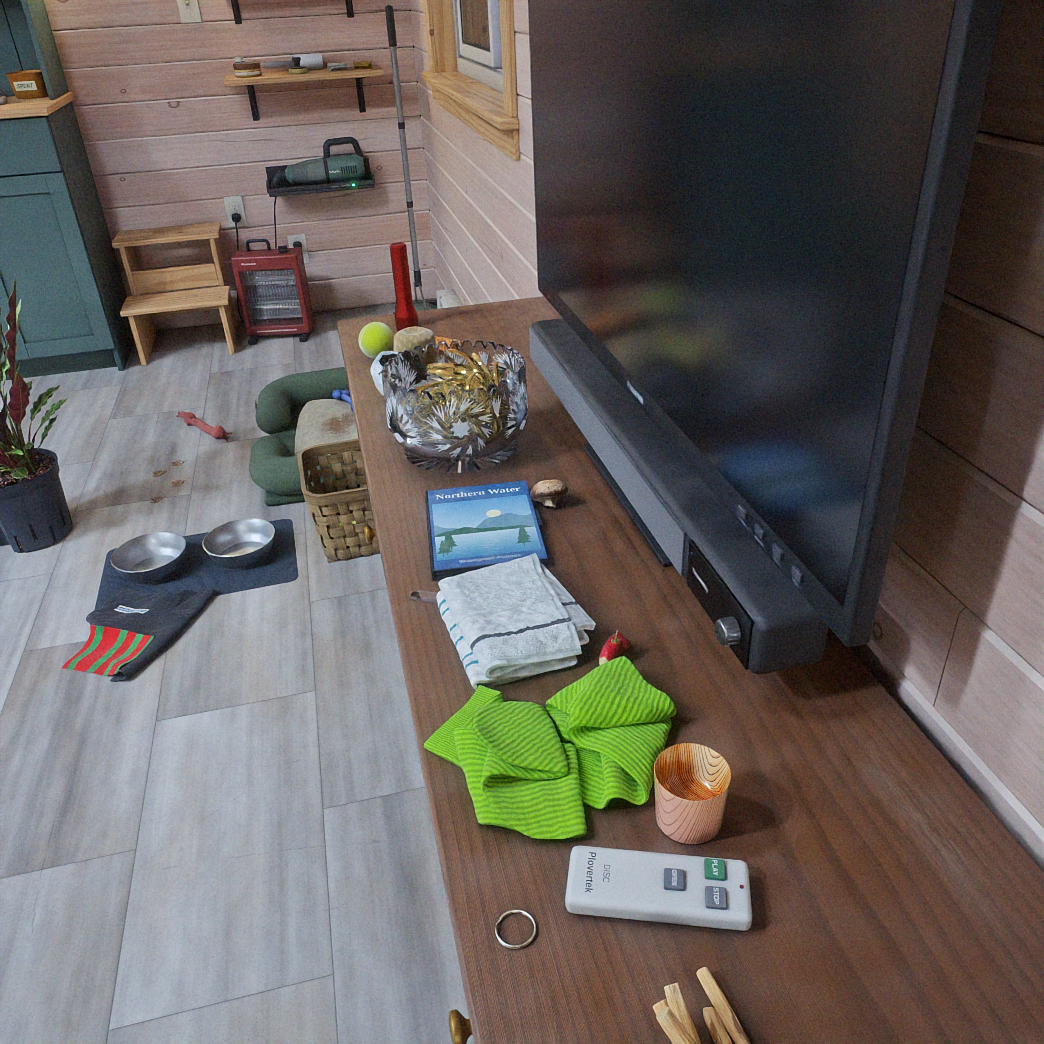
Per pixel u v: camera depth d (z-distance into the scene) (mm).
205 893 1387
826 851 695
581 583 1010
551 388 1480
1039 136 593
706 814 684
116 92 3200
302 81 3151
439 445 1202
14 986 1269
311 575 2114
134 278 3338
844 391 636
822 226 630
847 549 667
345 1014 1216
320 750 1634
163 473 2582
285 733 1674
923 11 496
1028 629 678
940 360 727
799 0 612
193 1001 1240
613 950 633
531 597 939
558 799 730
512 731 777
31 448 2207
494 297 2577
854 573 664
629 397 1168
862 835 707
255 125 3360
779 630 771
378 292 3793
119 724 1713
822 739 795
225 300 3268
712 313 833
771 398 746
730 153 747
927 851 692
